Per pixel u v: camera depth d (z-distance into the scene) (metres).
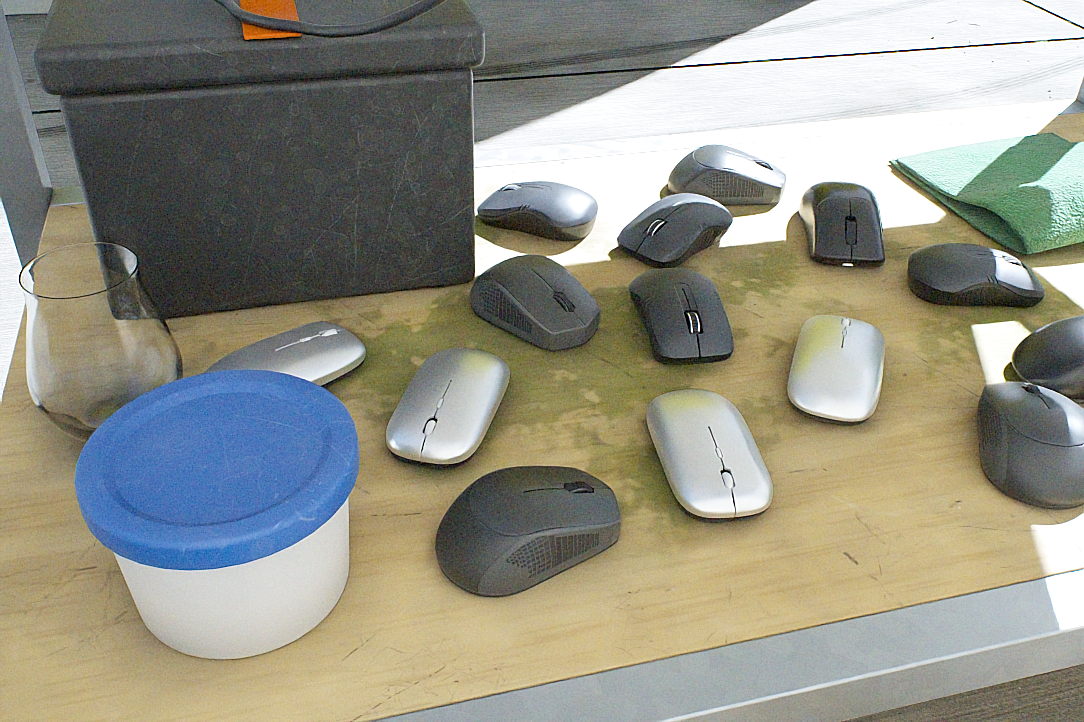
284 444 0.496
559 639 0.514
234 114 0.662
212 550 0.438
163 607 0.476
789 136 1.033
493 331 0.735
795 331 0.746
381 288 0.764
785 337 0.739
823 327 0.709
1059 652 0.538
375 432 0.640
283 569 0.471
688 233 0.812
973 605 0.540
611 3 2.099
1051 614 0.536
